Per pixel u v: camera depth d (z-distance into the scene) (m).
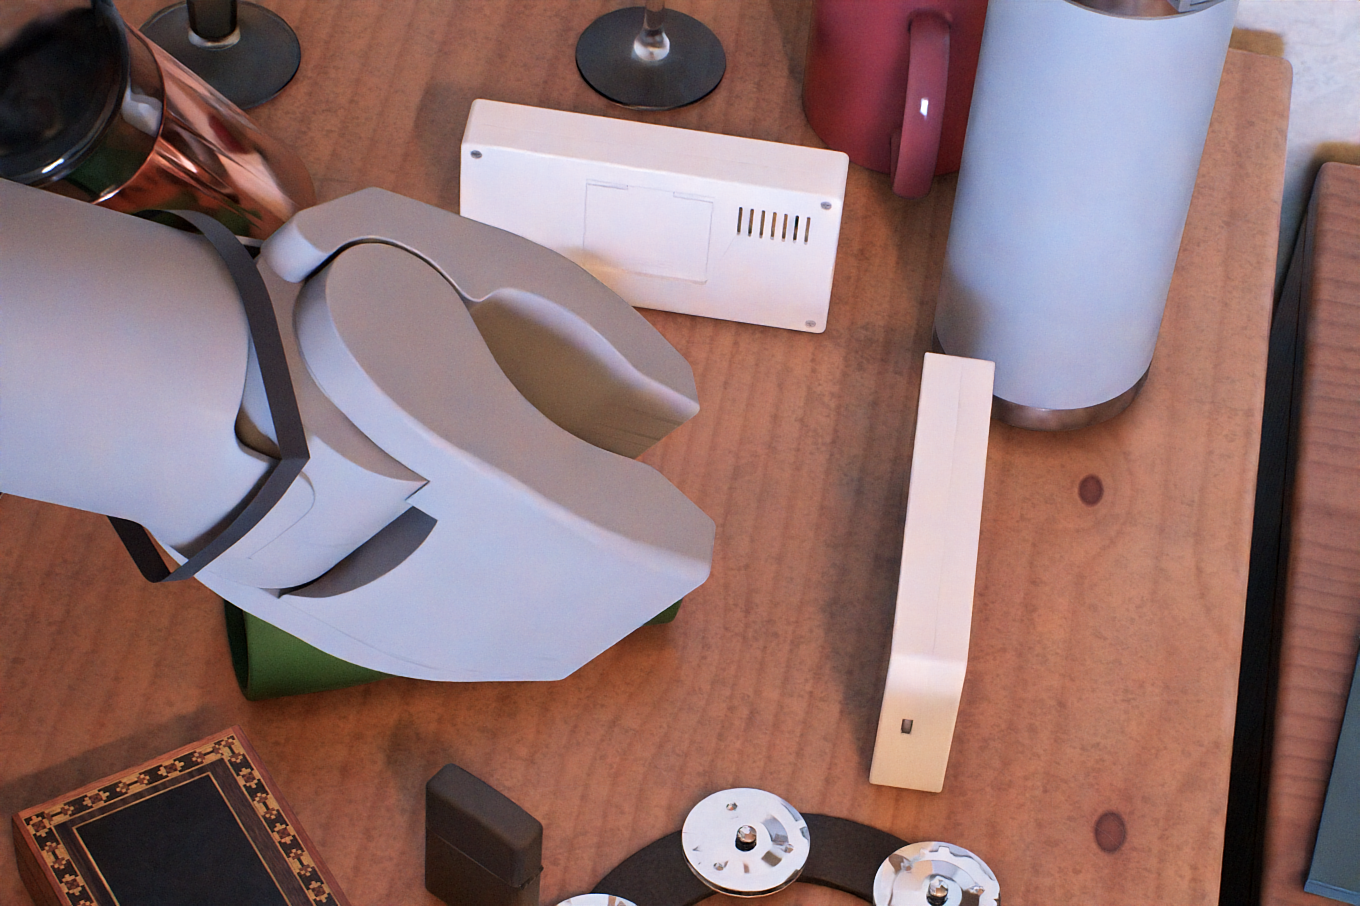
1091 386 1.210
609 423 0.840
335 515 0.768
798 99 1.331
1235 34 1.397
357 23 1.330
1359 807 1.199
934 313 1.267
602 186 1.207
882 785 1.129
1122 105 1.105
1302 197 1.460
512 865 1.038
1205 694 1.168
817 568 1.184
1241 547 1.212
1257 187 1.328
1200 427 1.246
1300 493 1.300
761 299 1.242
